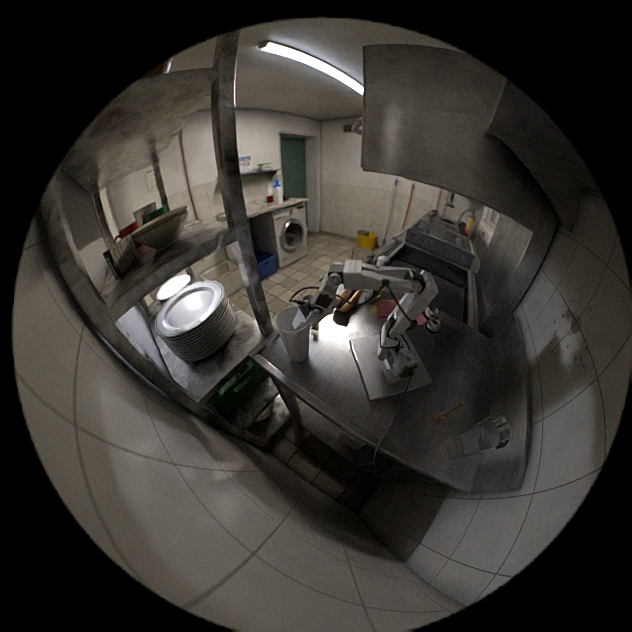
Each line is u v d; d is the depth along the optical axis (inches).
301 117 63.85
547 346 8.34
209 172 53.62
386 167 16.42
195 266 74.80
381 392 15.88
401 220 100.35
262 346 19.51
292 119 61.59
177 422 10.51
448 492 11.91
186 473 6.06
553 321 8.02
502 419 7.70
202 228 13.68
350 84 24.24
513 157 5.69
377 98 9.36
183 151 36.78
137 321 17.95
